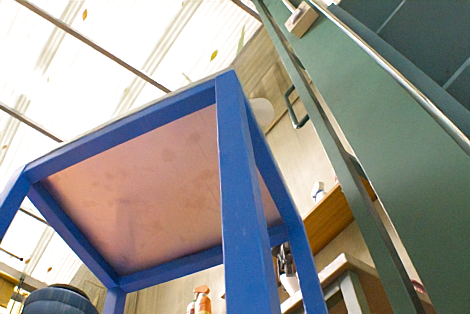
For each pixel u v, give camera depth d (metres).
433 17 0.875
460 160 0.437
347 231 1.488
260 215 0.325
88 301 3.073
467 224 0.388
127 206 0.690
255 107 1.202
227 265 0.277
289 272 1.126
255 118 0.618
